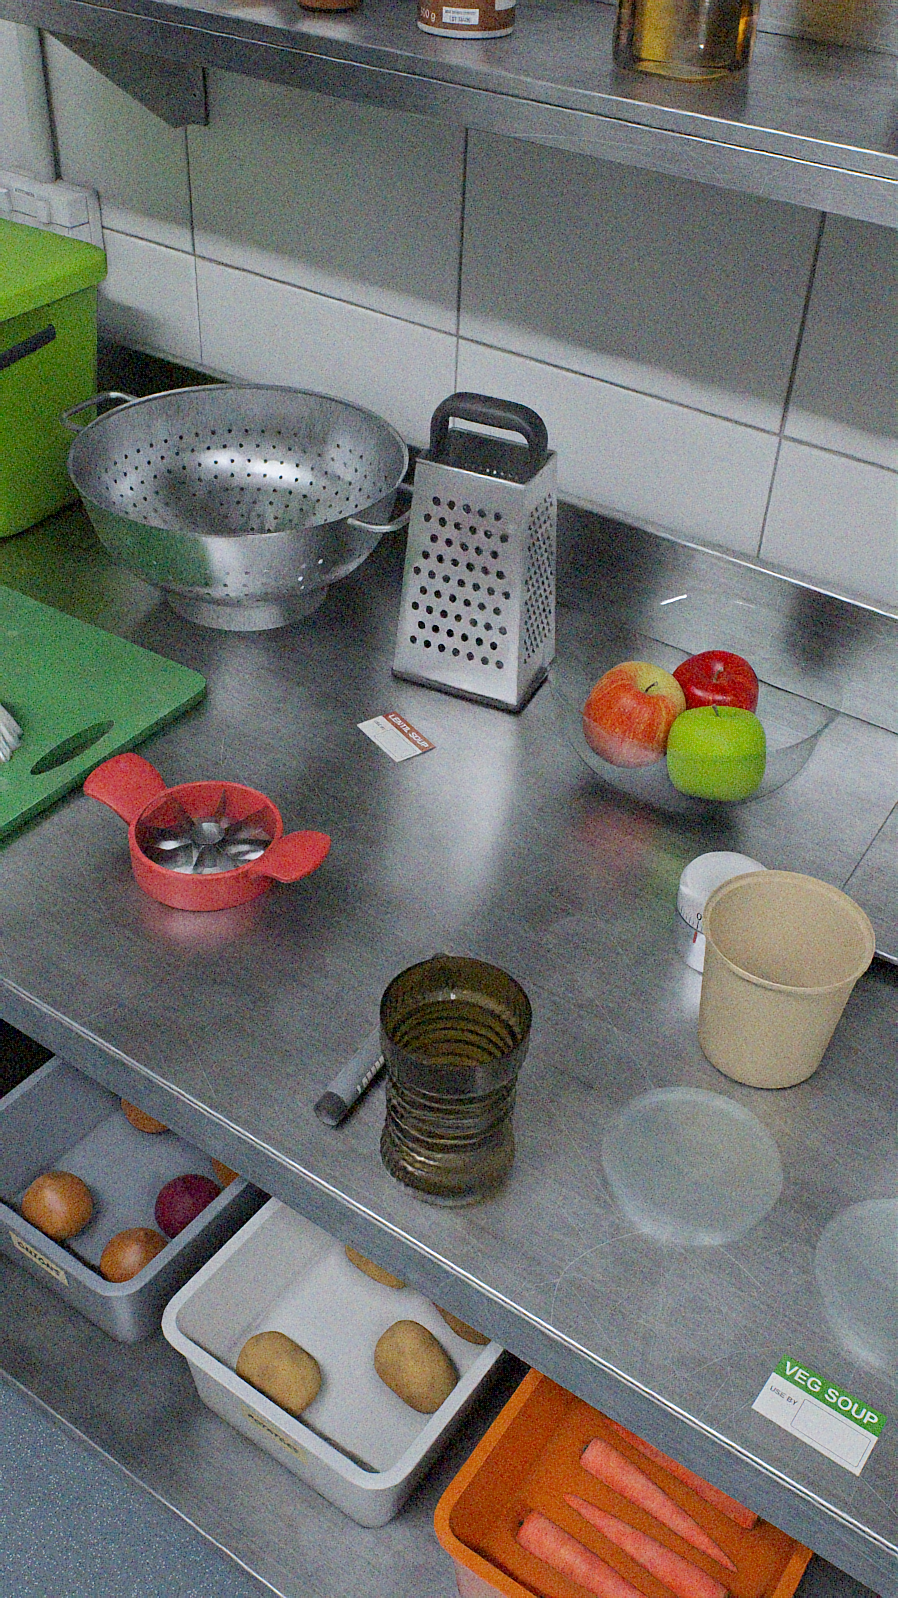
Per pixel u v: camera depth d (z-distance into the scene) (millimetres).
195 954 942
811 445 1106
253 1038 889
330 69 919
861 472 1090
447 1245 782
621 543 1225
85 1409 1431
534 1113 853
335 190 1240
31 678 1155
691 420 1152
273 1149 826
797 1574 1211
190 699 1146
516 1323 762
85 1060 908
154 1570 1508
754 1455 699
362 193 1225
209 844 990
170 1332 1357
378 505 1171
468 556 1107
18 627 1211
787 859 1039
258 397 1327
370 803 1069
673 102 814
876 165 758
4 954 935
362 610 1275
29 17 1042
